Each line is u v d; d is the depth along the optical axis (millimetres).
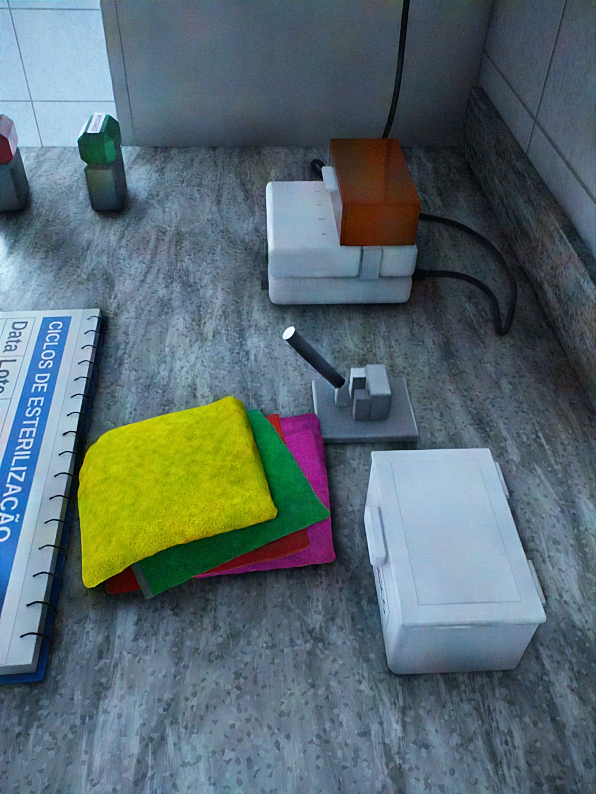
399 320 587
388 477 392
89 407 499
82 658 368
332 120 830
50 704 351
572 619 391
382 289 577
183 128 827
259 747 338
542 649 378
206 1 735
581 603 399
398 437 482
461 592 340
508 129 706
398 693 359
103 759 333
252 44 767
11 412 479
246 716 349
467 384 531
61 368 513
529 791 327
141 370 534
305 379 531
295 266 557
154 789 324
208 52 770
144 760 333
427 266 647
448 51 783
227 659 370
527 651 377
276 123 829
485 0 749
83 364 517
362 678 364
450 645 344
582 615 393
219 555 393
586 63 547
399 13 754
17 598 378
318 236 563
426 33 769
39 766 330
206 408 469
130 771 329
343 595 399
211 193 739
